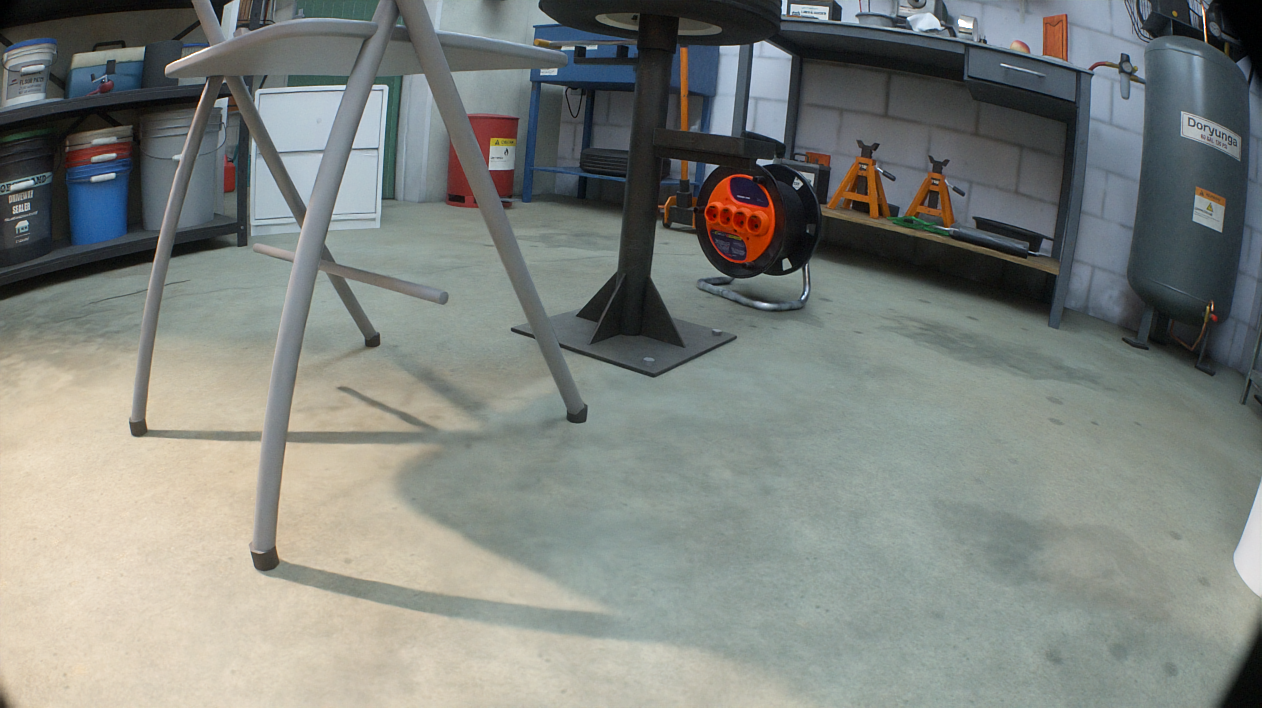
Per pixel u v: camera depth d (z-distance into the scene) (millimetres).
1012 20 1969
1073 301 2134
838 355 1212
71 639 324
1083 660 414
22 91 994
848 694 417
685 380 1015
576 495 673
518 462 727
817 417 920
